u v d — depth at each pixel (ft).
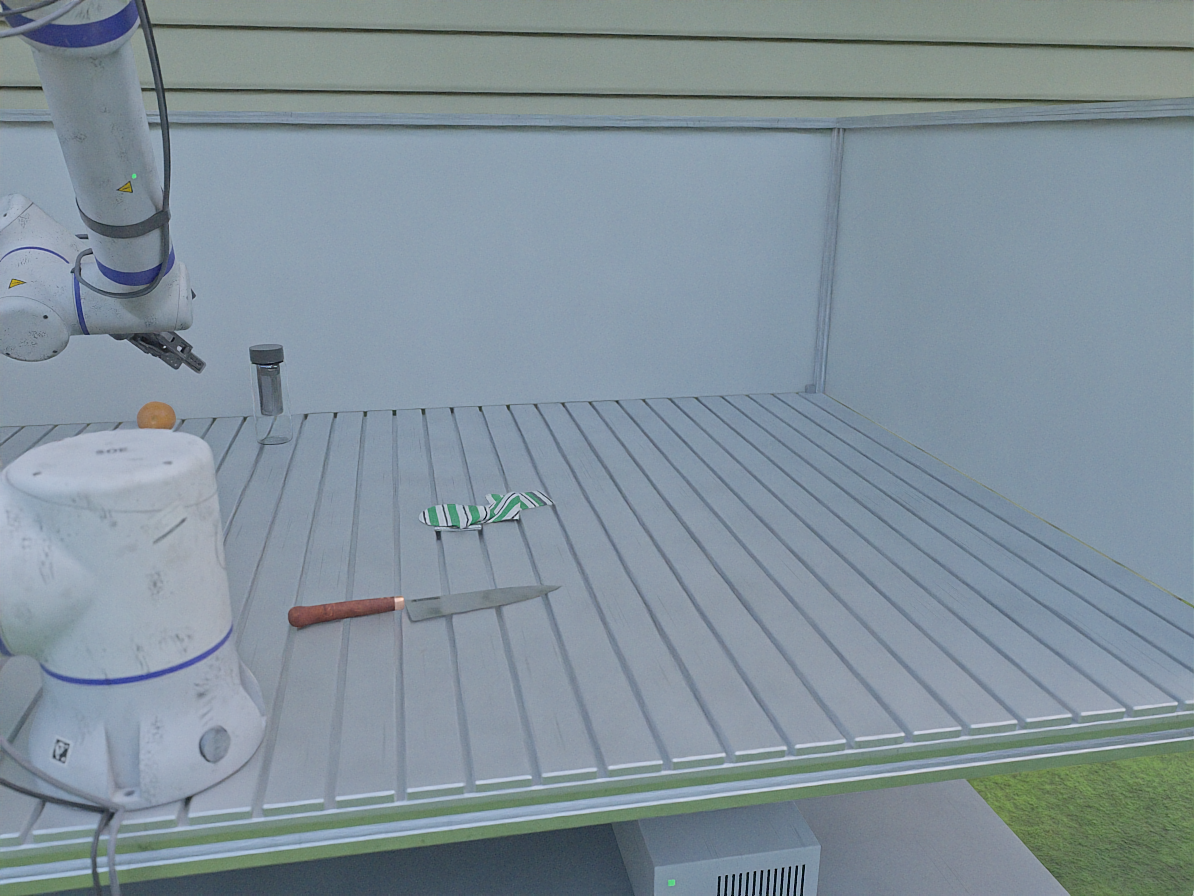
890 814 5.315
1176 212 3.931
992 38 7.060
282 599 3.964
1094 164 4.374
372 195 6.357
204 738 2.773
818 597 4.005
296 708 3.201
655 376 7.082
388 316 6.600
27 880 2.692
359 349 6.627
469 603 3.901
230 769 2.848
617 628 3.741
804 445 6.032
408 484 5.308
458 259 6.578
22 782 2.825
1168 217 3.972
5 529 2.515
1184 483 3.963
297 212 6.300
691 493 5.192
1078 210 4.492
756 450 5.929
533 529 4.697
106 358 6.338
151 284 4.317
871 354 6.543
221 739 2.800
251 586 4.133
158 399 6.473
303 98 6.490
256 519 4.804
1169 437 4.028
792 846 4.407
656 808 3.021
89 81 3.423
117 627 2.612
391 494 5.155
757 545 4.523
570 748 2.997
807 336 7.216
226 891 4.745
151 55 3.425
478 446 5.980
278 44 6.367
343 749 2.986
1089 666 3.484
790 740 3.051
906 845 5.080
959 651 3.583
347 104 6.539
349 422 6.479
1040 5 7.074
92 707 2.671
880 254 6.350
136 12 3.364
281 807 2.738
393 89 6.526
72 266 4.436
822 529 4.715
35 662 3.476
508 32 6.577
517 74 6.633
